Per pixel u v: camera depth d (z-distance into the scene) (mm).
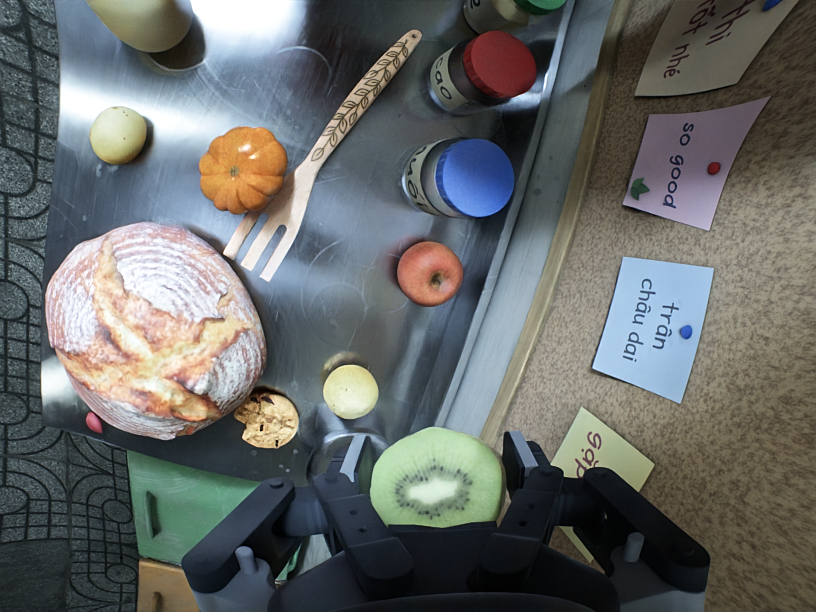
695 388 176
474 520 152
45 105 841
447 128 405
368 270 430
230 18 309
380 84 361
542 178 375
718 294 172
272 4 315
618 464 214
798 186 143
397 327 457
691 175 194
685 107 201
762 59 168
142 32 252
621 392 230
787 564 125
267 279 391
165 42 271
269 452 462
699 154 189
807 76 152
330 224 406
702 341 178
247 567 92
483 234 436
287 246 393
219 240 381
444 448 165
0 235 897
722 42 185
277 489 129
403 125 393
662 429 192
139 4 235
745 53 173
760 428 138
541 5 284
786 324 137
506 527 96
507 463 165
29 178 877
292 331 428
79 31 281
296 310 423
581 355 272
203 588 81
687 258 196
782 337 138
